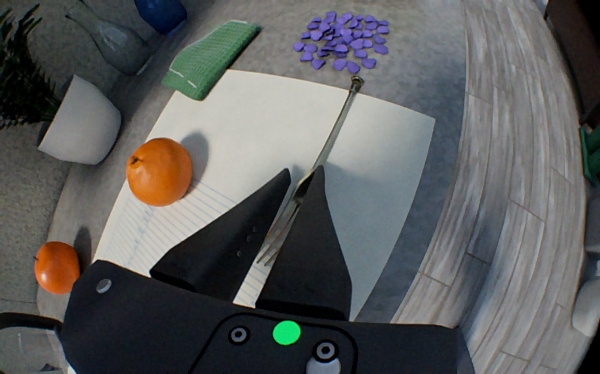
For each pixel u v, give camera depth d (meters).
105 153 0.278
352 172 0.142
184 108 0.235
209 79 0.214
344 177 0.143
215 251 0.077
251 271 0.151
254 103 0.194
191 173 0.187
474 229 0.612
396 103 0.141
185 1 0.370
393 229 0.121
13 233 0.278
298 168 0.159
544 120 0.459
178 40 0.305
